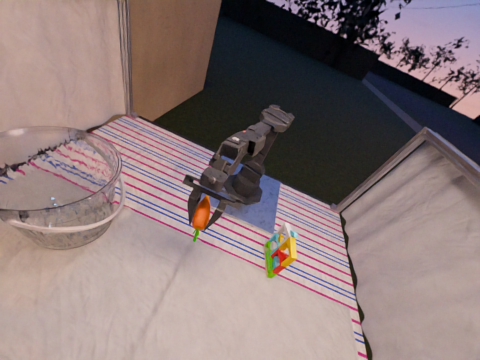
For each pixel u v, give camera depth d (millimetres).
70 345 464
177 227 766
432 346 540
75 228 471
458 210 614
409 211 771
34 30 600
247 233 857
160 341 521
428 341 550
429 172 763
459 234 592
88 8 727
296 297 730
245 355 561
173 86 2634
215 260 720
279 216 996
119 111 1119
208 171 382
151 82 2134
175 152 1070
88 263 588
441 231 639
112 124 1057
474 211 577
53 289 522
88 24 753
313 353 621
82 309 514
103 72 908
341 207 1162
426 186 757
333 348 651
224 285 674
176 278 626
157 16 1792
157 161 977
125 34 878
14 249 553
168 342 525
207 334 565
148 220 746
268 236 884
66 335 473
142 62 1866
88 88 873
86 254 599
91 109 935
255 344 587
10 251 547
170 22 2003
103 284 565
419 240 692
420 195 766
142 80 1978
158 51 2021
